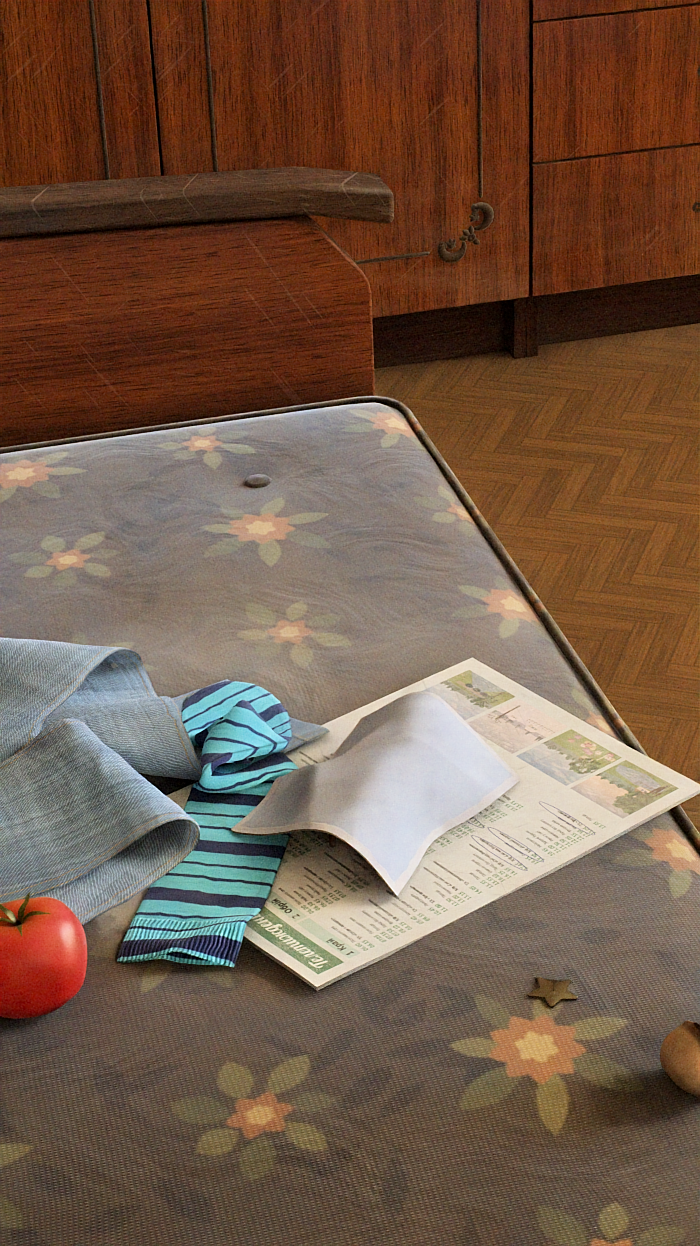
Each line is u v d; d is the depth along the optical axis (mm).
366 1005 1188
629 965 1212
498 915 1251
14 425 1840
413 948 1227
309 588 1586
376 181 1833
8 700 1432
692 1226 1051
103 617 1562
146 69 2627
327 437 1791
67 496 1717
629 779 1360
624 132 2816
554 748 1393
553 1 2712
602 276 2903
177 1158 1101
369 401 1873
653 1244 1042
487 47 2719
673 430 2752
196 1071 1151
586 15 2742
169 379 1855
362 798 1281
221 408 1879
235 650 1520
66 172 2661
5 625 1547
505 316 2950
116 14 2589
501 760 1365
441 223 2812
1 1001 1170
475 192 2804
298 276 1841
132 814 1297
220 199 1786
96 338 1822
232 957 1224
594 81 2774
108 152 2663
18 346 1809
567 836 1312
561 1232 1050
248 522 1668
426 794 1306
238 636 1535
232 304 1838
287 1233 1056
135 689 1474
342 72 2688
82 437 1828
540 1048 1154
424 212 2799
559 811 1334
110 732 1383
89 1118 1127
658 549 2499
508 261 2859
